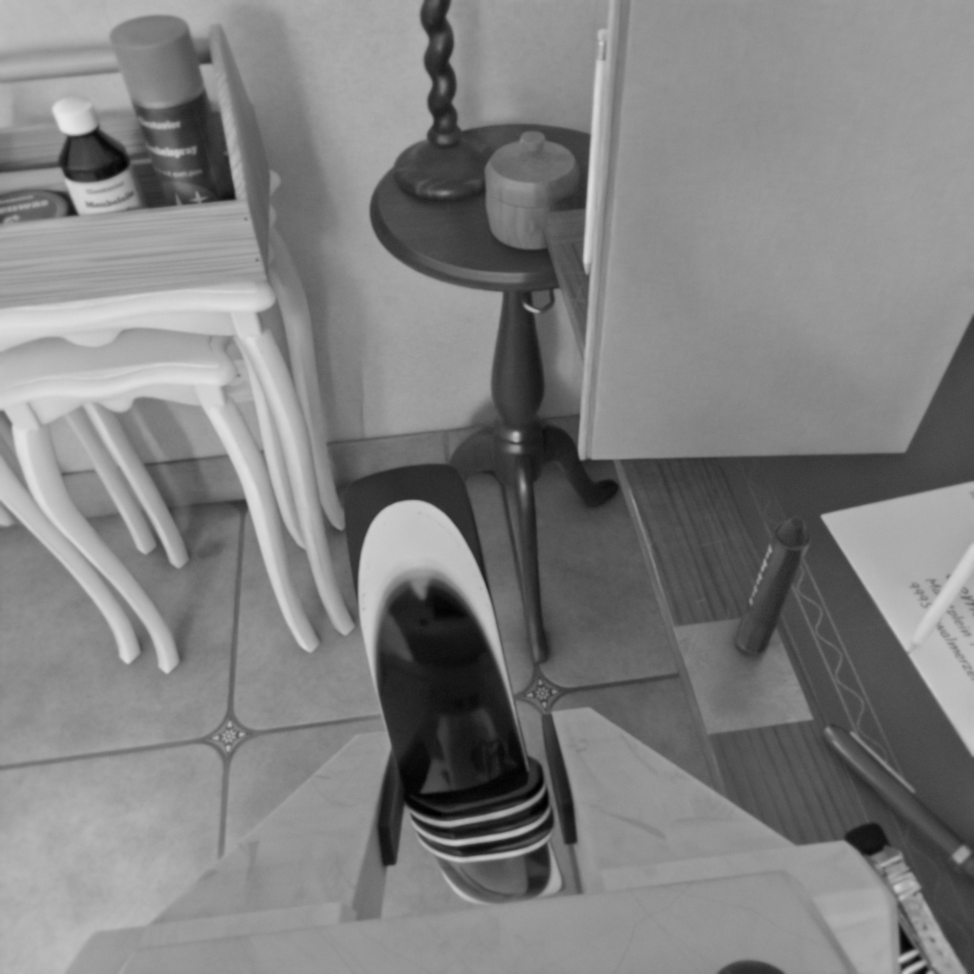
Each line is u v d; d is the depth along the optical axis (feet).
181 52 2.367
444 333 4.316
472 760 0.433
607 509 4.903
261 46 3.191
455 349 4.404
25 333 2.853
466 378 4.562
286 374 3.105
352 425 4.707
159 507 4.321
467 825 0.440
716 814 0.371
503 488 5.028
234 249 2.733
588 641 4.354
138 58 2.329
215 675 4.277
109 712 4.160
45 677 4.290
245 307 2.800
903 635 1.565
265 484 3.371
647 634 4.373
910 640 1.512
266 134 3.440
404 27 3.209
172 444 4.631
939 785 1.392
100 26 3.068
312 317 4.135
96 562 3.568
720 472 1.837
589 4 3.237
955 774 1.403
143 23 2.401
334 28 3.178
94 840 3.769
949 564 1.663
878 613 1.601
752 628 1.489
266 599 4.560
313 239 3.821
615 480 5.043
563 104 3.513
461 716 0.425
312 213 3.726
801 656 1.548
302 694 4.199
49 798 3.894
